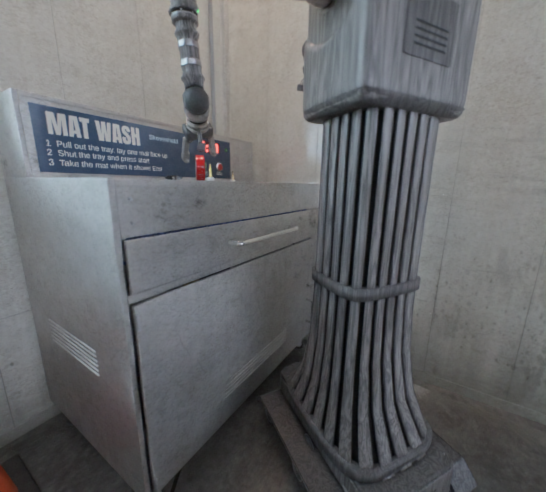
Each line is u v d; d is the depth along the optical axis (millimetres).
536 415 1050
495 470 870
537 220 951
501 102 945
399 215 628
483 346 1108
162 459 684
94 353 679
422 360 1251
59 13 894
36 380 977
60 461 872
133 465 675
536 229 956
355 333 661
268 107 1442
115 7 1031
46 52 879
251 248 890
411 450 700
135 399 607
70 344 764
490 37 929
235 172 1402
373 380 688
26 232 793
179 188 632
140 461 647
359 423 676
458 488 725
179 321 671
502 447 947
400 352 729
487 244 1039
